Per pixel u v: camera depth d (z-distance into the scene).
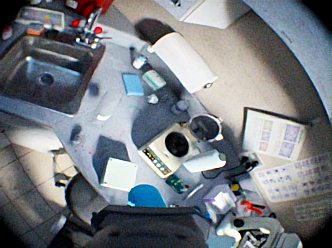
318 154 0.547
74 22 0.496
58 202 1.087
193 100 0.862
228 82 0.715
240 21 0.528
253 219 0.668
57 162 1.227
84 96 0.650
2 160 0.930
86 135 0.597
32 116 0.500
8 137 0.837
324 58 0.209
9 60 0.531
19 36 0.534
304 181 0.638
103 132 0.639
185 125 0.700
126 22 0.841
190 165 0.746
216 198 0.698
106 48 0.806
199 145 0.879
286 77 0.532
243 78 0.660
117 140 0.657
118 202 0.555
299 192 0.677
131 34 0.813
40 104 0.530
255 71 0.609
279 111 0.617
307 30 0.204
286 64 0.506
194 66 0.636
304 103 0.523
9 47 0.492
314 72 0.241
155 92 0.865
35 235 0.821
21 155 1.058
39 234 0.848
